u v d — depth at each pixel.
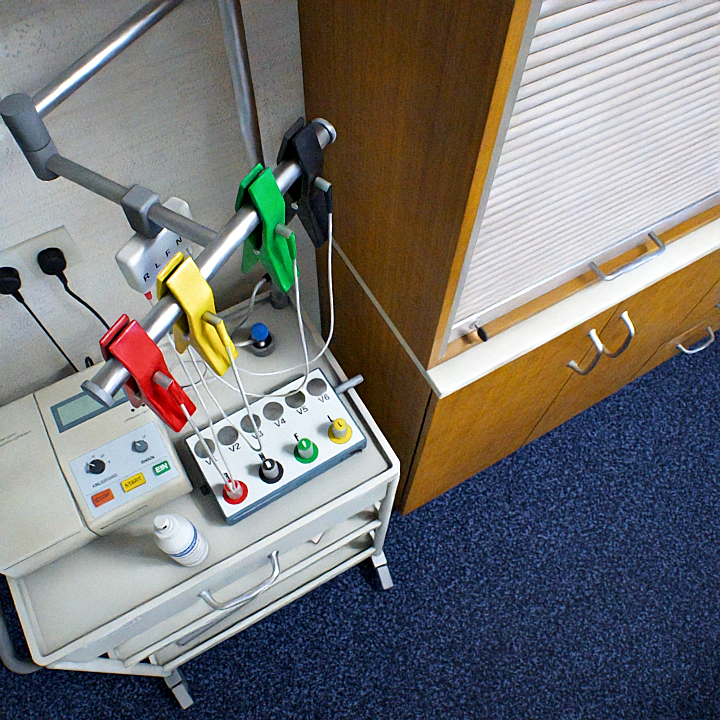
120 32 0.555
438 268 0.804
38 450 0.960
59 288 1.010
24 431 0.974
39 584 0.955
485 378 1.078
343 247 1.114
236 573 1.032
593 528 1.810
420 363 1.029
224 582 1.040
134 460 0.967
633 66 0.658
